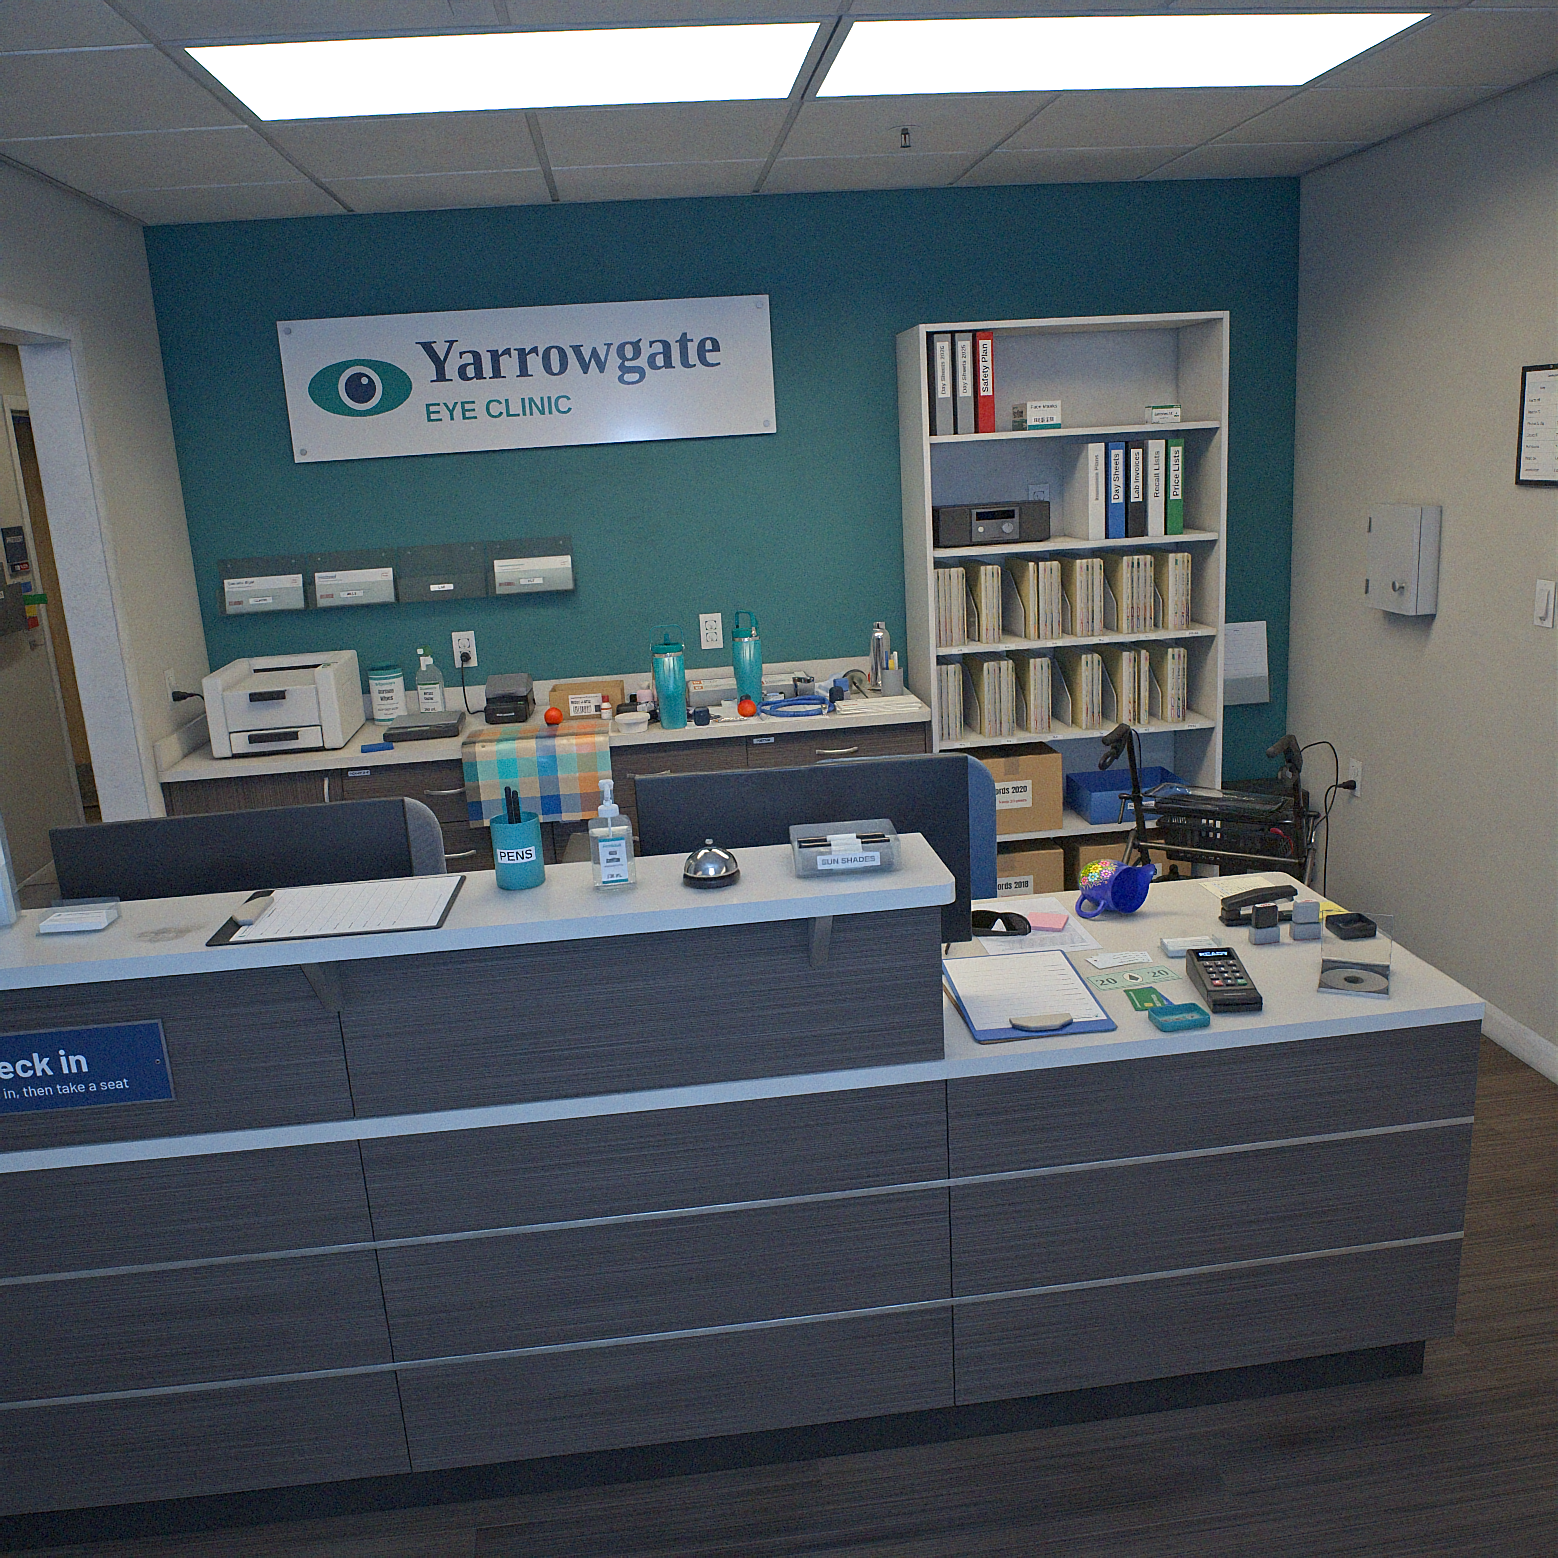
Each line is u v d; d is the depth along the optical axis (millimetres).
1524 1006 3464
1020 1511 2114
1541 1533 1993
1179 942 2428
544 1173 2036
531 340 4083
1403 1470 2139
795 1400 2182
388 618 4255
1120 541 4103
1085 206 4189
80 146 2949
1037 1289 2179
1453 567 3620
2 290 2970
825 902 1848
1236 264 4282
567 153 3378
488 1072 1987
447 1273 2058
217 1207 1991
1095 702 4248
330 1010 1921
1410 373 3739
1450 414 3571
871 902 1855
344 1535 2140
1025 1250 2162
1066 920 2601
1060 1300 2192
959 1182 2115
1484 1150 3062
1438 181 3522
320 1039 1946
